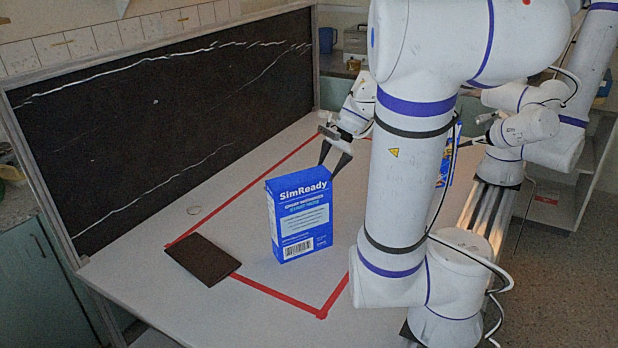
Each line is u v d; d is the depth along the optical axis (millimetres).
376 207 774
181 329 1156
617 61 2356
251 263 1386
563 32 530
